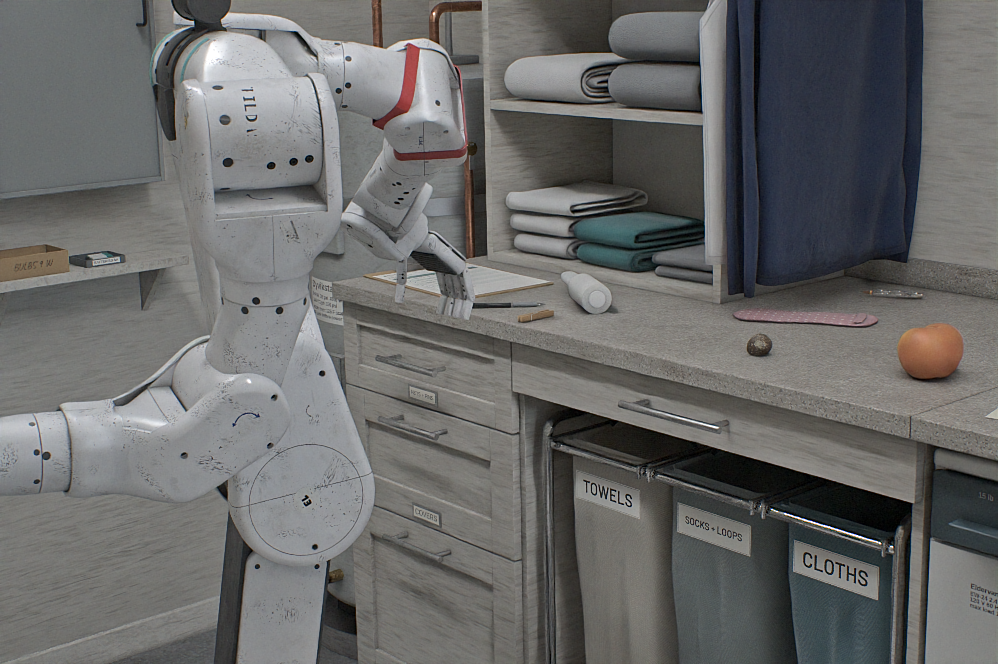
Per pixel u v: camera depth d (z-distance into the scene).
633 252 2.857
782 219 2.471
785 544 2.341
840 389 2.110
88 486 1.445
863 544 2.139
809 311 2.596
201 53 1.492
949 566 2.020
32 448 1.416
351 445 1.668
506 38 3.042
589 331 2.483
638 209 3.256
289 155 1.420
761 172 2.433
